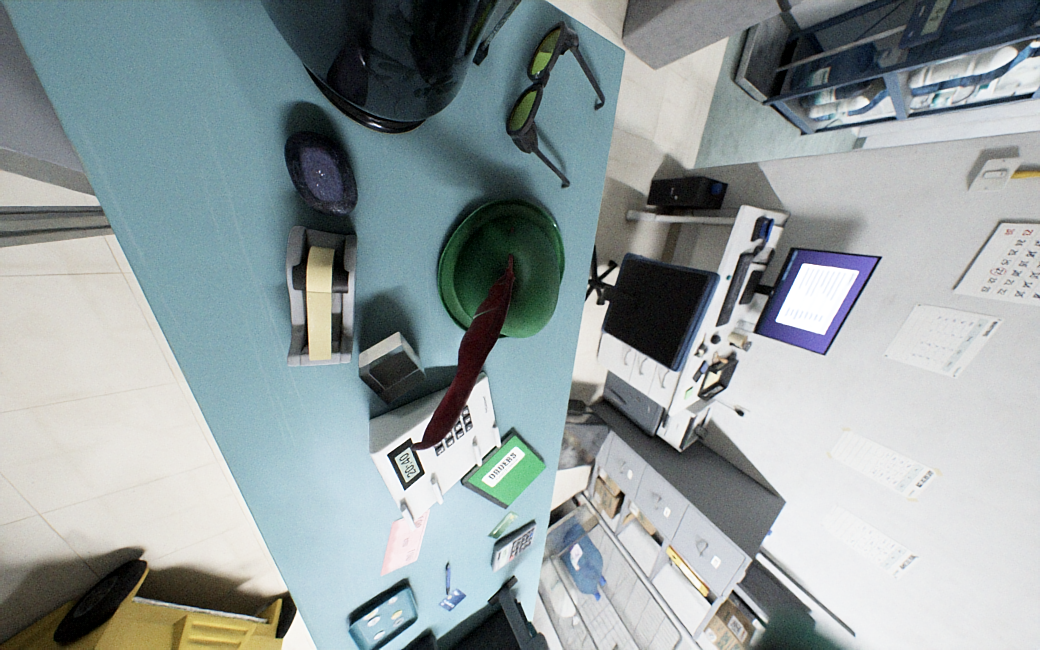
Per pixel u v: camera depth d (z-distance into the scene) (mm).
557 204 443
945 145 1093
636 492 2023
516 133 326
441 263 363
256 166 247
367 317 344
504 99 342
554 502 2739
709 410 1968
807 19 1916
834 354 1440
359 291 329
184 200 231
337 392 356
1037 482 1019
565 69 371
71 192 673
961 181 1076
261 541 1241
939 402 1181
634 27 1265
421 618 647
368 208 304
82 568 933
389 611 567
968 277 1080
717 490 1739
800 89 2056
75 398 792
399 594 565
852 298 1250
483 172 360
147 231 226
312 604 456
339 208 270
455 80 189
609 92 422
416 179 320
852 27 1955
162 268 238
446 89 192
